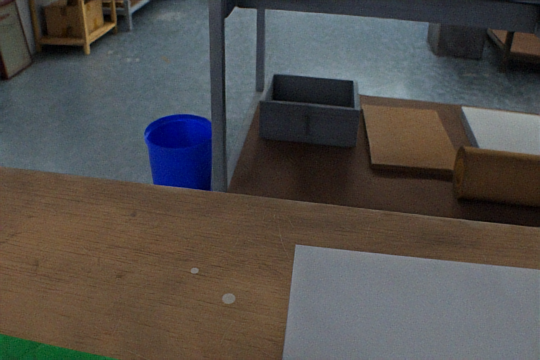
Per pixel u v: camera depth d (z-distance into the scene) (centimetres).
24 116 251.5
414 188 166.9
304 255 30.7
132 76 299.5
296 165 178.3
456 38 338.5
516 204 156.2
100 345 34.7
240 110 259.6
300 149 188.3
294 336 25.3
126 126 242.4
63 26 336.9
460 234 46.1
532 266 42.3
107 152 220.5
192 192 51.4
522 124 201.2
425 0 135.3
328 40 367.6
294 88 212.7
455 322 26.1
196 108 261.0
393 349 24.6
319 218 48.0
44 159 214.6
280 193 163.1
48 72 305.8
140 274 41.0
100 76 299.5
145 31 381.3
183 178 167.8
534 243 45.0
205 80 294.7
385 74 309.9
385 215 48.5
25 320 36.3
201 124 181.7
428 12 136.6
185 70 308.6
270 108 188.3
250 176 171.6
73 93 277.1
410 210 156.1
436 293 28.0
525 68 331.5
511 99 282.7
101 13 361.3
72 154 218.6
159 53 336.3
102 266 41.7
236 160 183.1
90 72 305.3
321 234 45.9
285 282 40.6
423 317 26.4
